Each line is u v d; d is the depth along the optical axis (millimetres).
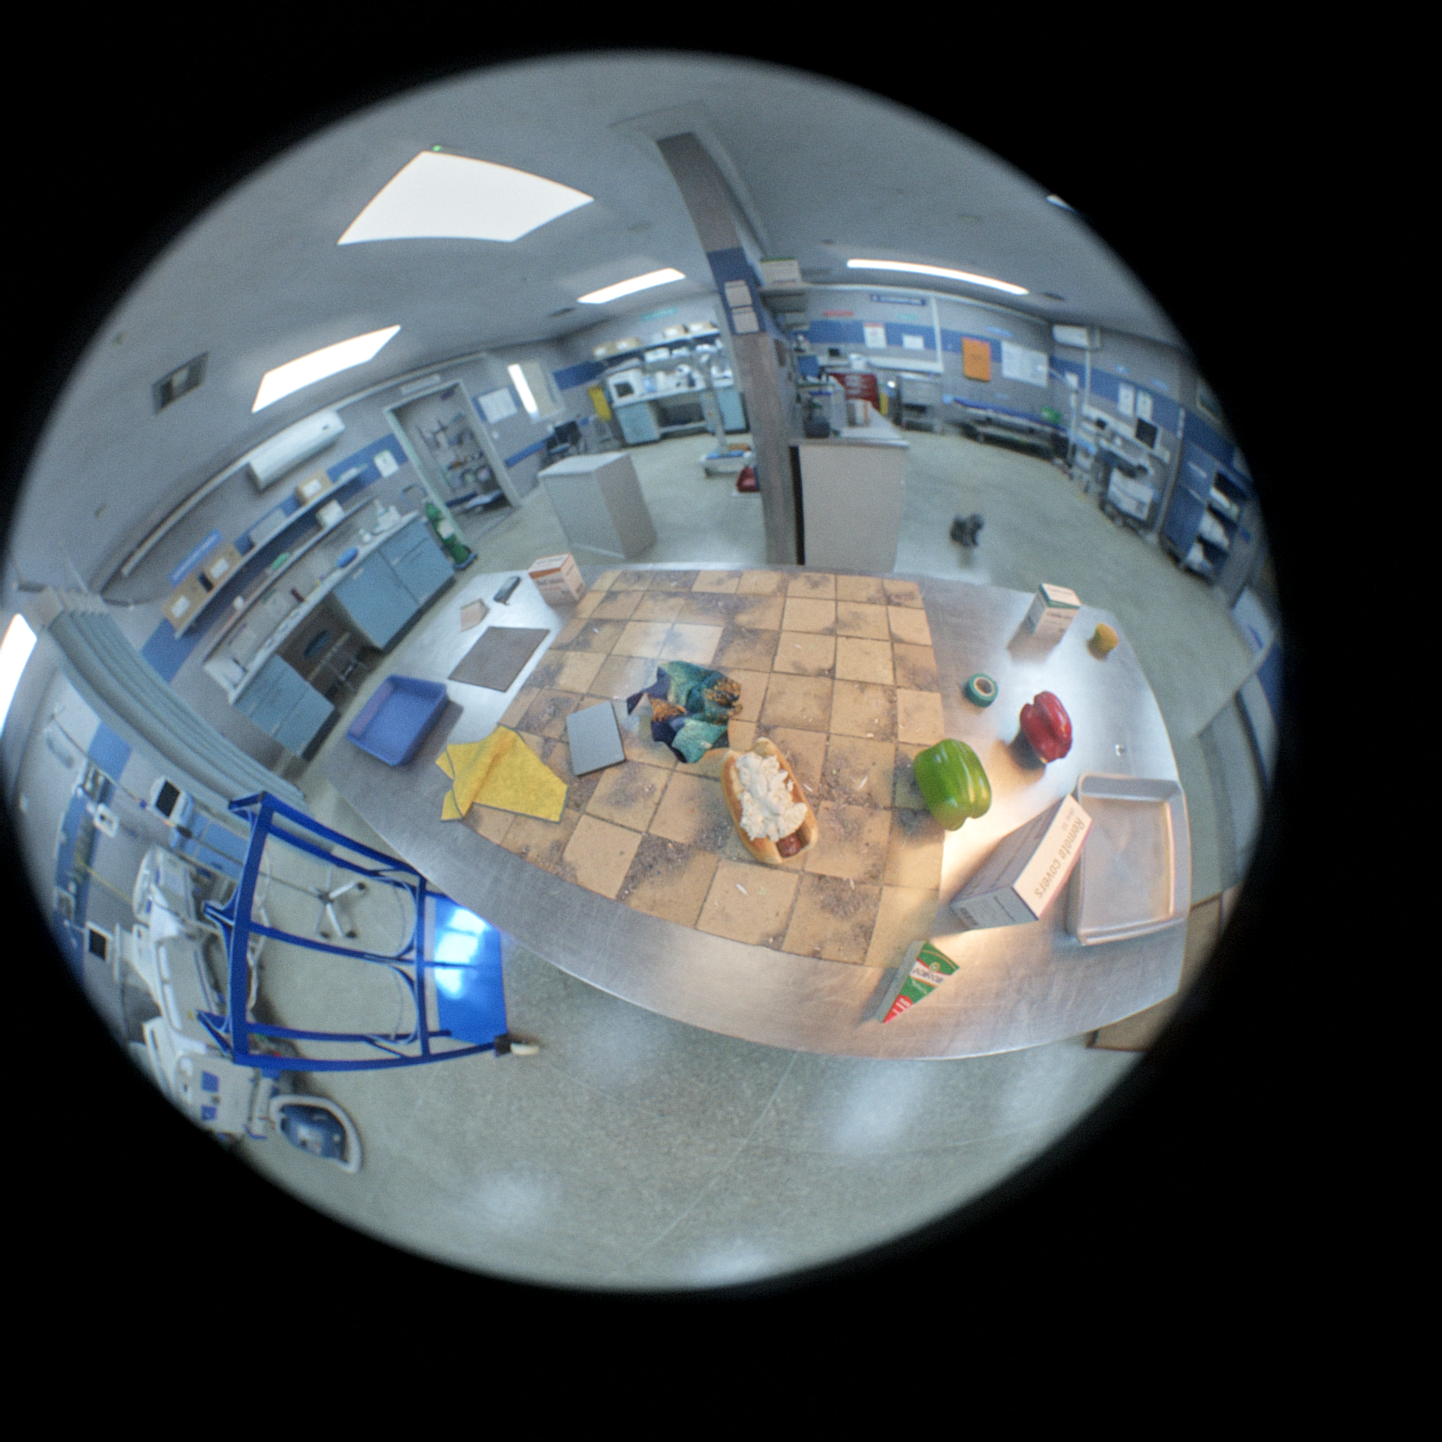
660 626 671
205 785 682
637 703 530
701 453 4258
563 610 806
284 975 929
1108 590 1052
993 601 470
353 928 1171
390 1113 422
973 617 466
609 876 391
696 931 322
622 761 490
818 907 299
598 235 1202
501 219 702
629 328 4026
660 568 812
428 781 573
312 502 2099
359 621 2529
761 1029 224
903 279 1919
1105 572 1131
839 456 1278
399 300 1145
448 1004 886
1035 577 1394
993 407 2483
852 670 485
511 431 4221
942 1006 164
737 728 483
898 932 246
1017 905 142
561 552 3118
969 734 355
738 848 374
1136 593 889
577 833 441
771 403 1174
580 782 494
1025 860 160
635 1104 551
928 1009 170
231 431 1126
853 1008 208
